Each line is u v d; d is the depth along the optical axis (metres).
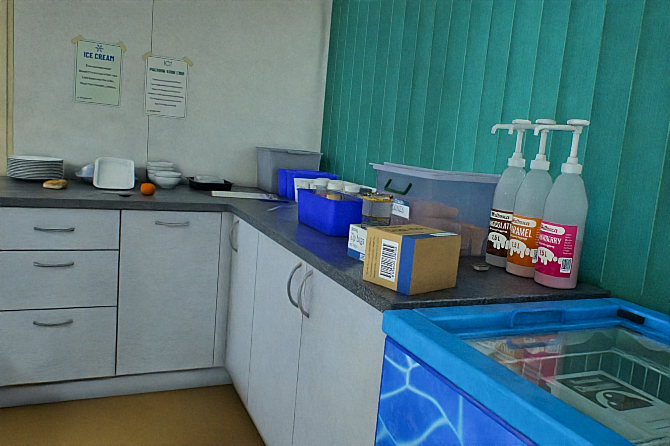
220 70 2.913
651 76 1.334
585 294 1.307
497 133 1.844
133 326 2.250
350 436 1.284
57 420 2.096
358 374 1.254
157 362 2.314
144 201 2.168
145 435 2.047
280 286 1.764
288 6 3.003
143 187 2.338
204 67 2.878
